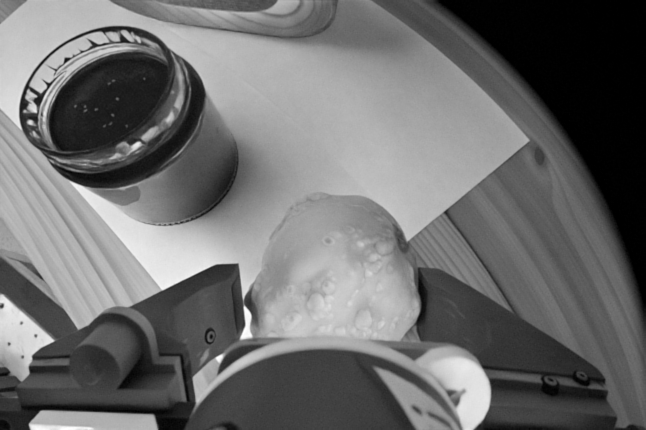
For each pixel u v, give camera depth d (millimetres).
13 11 225
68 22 212
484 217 152
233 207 198
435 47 137
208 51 186
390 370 60
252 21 169
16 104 233
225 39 181
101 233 226
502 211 147
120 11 198
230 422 60
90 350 98
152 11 183
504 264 152
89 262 230
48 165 232
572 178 122
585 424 64
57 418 111
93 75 146
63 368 119
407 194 165
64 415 112
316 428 51
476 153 145
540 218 138
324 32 160
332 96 169
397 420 51
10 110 235
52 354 124
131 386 106
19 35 226
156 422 105
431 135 153
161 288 217
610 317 127
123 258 223
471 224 156
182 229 209
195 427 70
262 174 190
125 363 100
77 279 234
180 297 144
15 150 238
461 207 156
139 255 219
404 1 135
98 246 227
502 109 131
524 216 142
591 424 64
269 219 193
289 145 183
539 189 134
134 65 140
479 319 102
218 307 154
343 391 56
